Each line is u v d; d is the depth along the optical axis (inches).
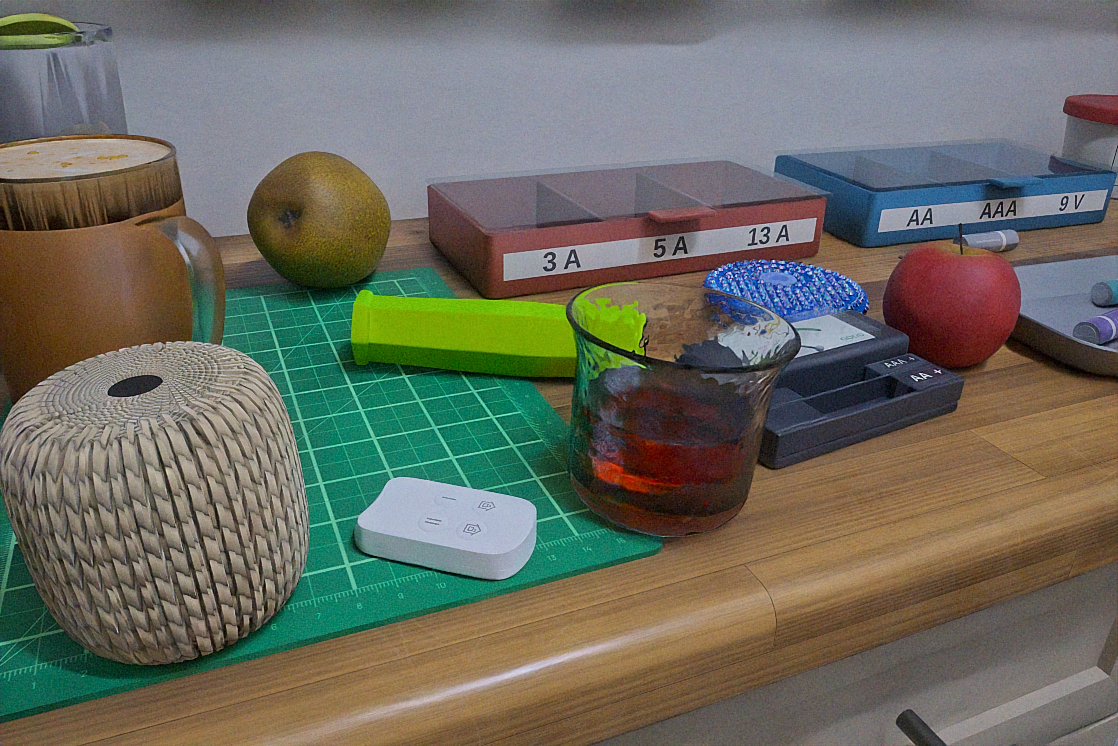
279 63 22.20
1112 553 13.71
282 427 9.46
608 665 10.08
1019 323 17.83
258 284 20.23
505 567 10.78
